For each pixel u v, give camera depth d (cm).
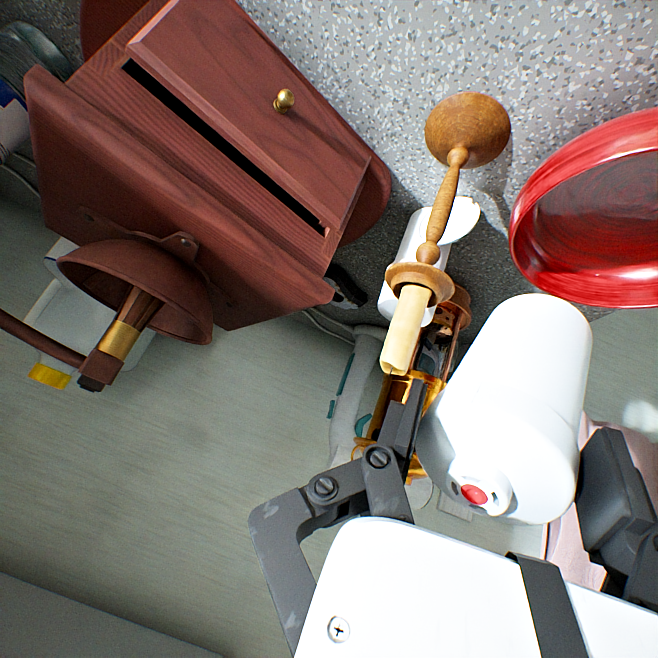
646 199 24.4
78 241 32.2
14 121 30.1
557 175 20.7
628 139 18.2
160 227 24.2
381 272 45.5
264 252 23.3
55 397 59.6
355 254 44.1
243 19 23.8
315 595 9.1
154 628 52.4
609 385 81.3
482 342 19.5
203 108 20.7
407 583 8.9
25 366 60.3
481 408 14.1
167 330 32.8
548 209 27.1
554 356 17.2
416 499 51.0
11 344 60.9
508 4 19.0
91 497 56.1
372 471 12.4
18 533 53.0
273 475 62.1
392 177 31.8
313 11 22.5
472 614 8.4
